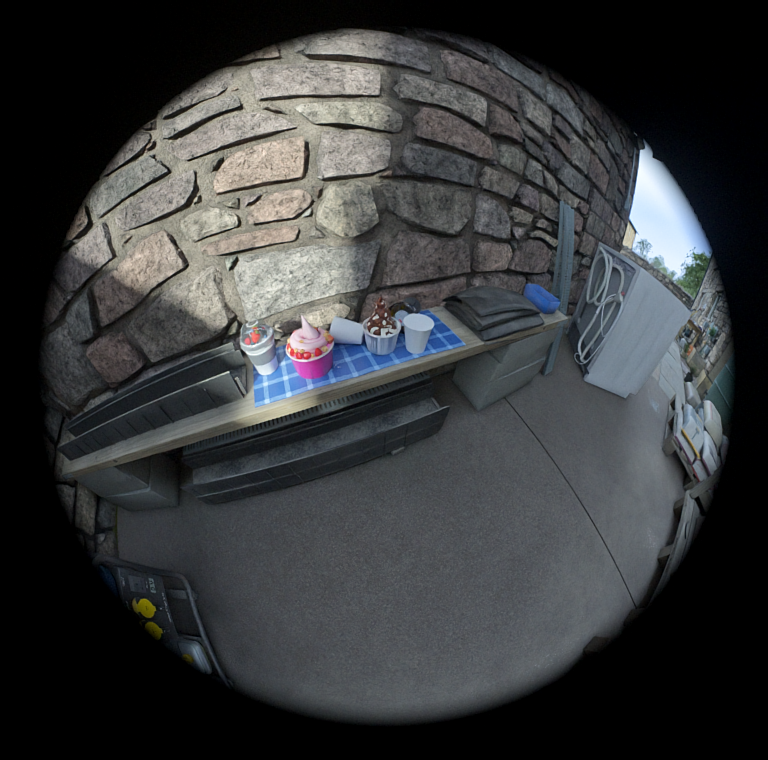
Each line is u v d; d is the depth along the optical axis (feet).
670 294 1.641
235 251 1.519
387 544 2.101
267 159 1.018
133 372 1.461
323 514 2.308
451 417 3.307
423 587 1.722
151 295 1.243
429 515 2.346
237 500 2.254
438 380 3.795
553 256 3.175
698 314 6.813
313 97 0.747
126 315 1.156
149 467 1.665
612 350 3.132
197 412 1.466
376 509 2.396
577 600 1.136
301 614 1.384
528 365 3.161
